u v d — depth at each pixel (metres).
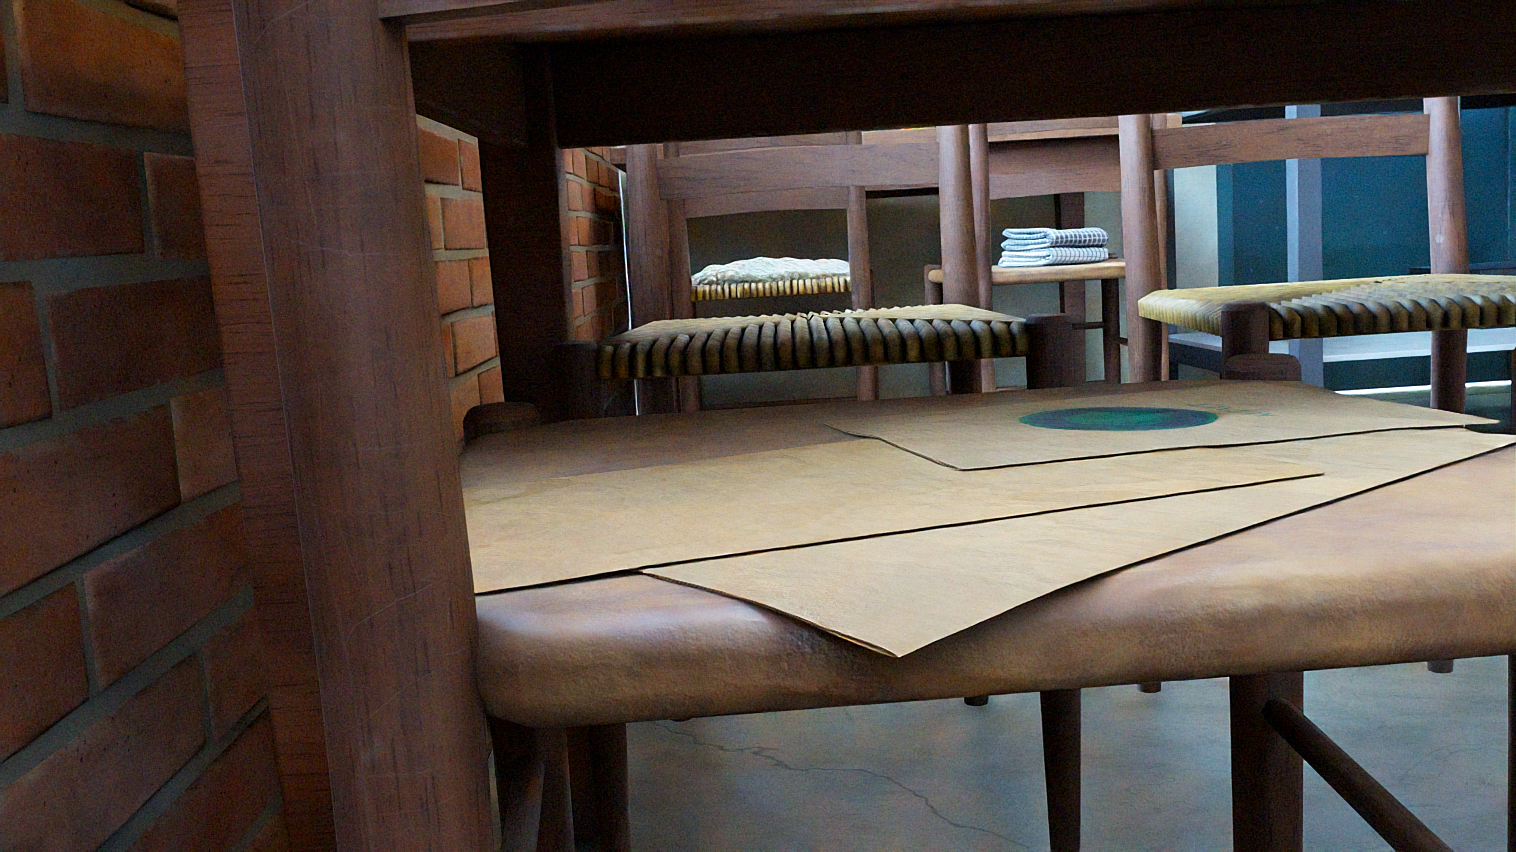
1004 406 0.647
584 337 2.735
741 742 1.532
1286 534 0.367
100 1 0.708
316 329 0.298
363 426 0.303
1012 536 0.379
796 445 0.579
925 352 1.155
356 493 0.307
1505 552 0.339
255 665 0.862
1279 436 0.510
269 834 0.867
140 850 0.689
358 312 0.297
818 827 1.298
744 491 0.466
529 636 0.325
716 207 2.638
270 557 0.592
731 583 0.346
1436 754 1.377
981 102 1.227
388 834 0.320
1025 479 0.456
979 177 2.624
